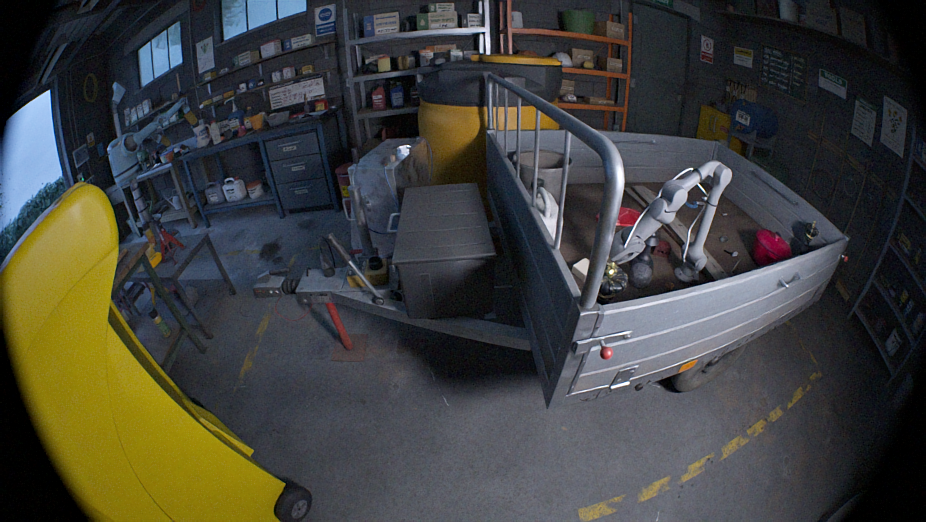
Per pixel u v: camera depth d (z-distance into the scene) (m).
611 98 3.006
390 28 2.198
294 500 0.697
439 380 1.373
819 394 0.765
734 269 1.062
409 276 0.966
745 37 2.136
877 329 0.639
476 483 0.947
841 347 0.910
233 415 1.080
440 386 1.346
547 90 1.652
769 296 0.666
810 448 0.540
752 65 2.212
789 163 2.041
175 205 2.595
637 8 2.408
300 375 1.353
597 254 0.488
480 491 0.917
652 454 0.936
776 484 0.518
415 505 0.862
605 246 0.475
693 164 1.780
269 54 2.246
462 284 1.002
